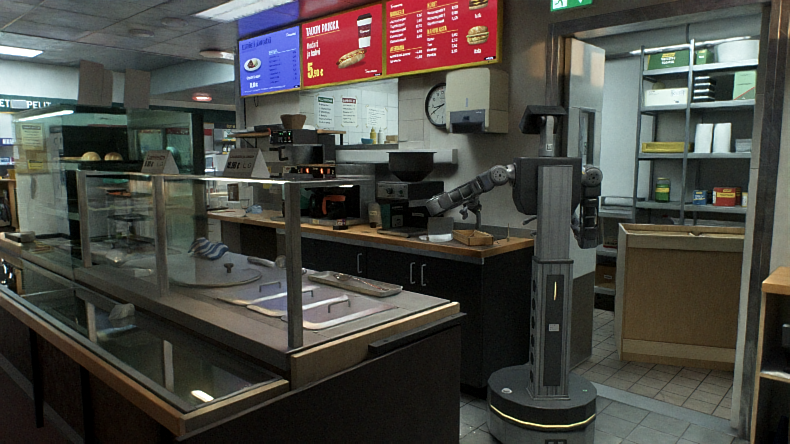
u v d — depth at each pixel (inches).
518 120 131.48
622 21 112.70
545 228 95.71
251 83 200.87
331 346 51.93
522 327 130.20
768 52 96.39
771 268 99.32
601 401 120.84
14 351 125.08
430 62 143.97
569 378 108.31
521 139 131.38
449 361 64.78
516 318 127.66
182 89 354.82
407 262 129.28
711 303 137.46
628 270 142.52
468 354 119.40
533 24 126.65
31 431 107.51
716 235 155.70
